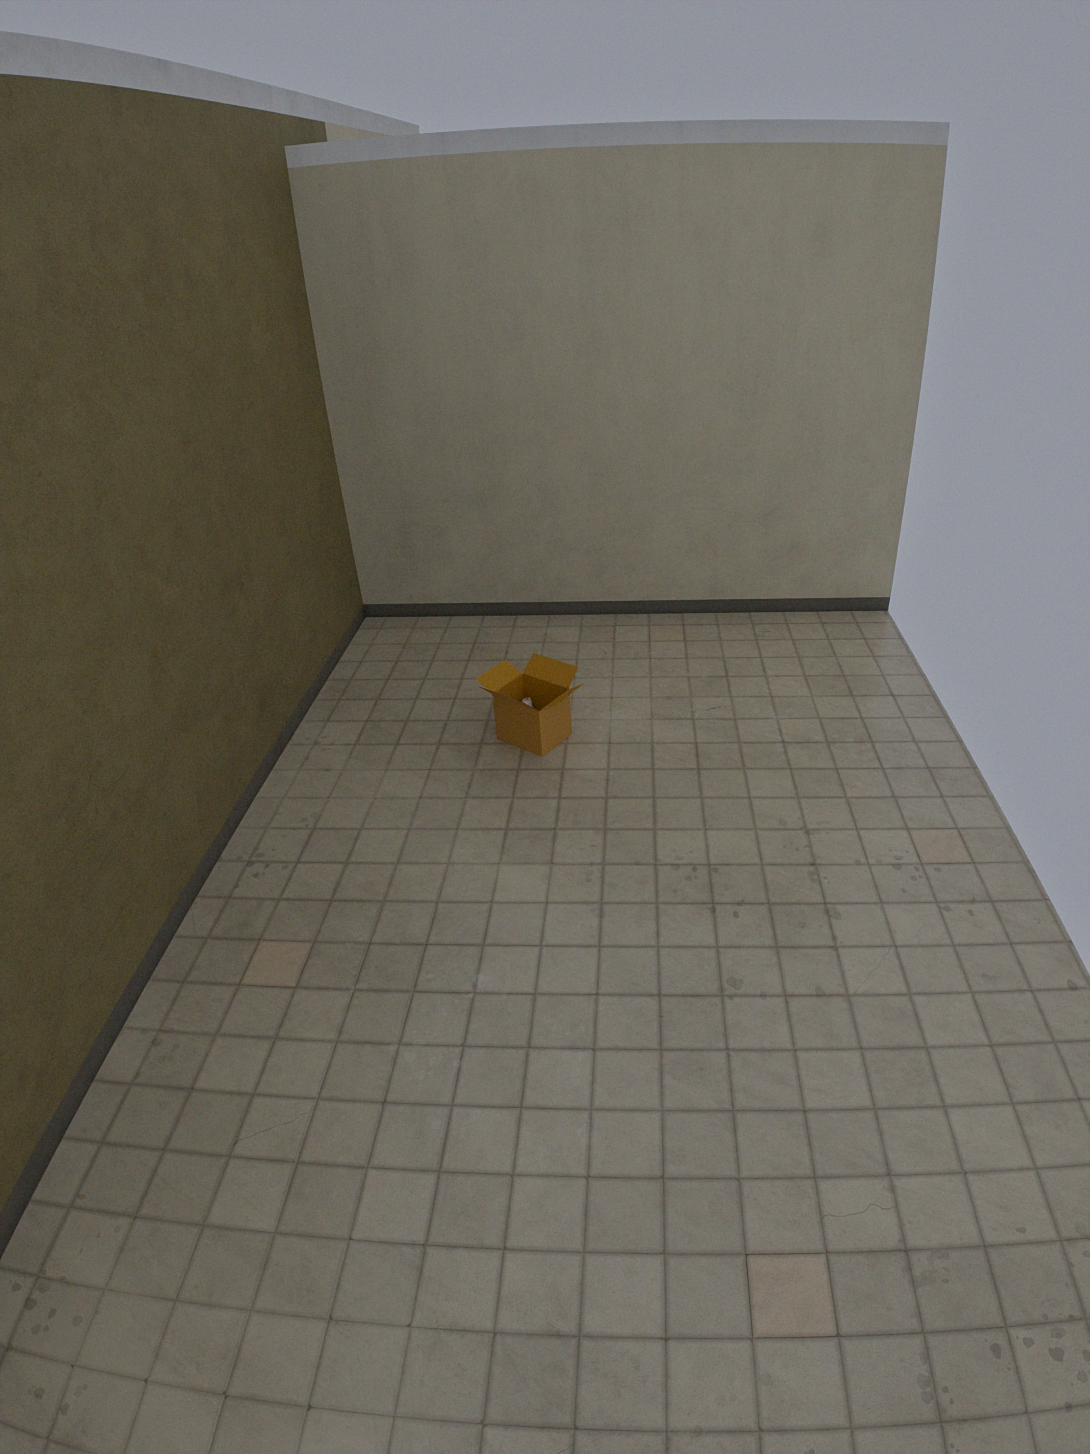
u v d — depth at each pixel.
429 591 4.998
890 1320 1.803
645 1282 1.916
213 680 3.254
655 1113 2.309
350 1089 2.395
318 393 4.342
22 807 2.167
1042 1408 1.593
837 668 4.384
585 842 3.291
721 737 3.878
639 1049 2.491
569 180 3.852
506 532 4.785
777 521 4.686
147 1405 1.645
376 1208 2.087
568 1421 1.655
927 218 3.859
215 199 3.172
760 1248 1.973
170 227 2.857
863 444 4.444
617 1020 2.583
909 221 3.871
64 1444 1.530
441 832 3.372
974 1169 2.108
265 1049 2.515
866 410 4.351
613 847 3.261
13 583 2.141
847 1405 1.652
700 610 4.990
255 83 3.447
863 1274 1.901
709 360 4.258
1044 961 2.693
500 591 4.979
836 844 3.232
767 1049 2.472
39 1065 2.168
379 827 3.411
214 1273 1.929
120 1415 1.616
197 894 3.098
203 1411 1.647
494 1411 1.674
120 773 2.632
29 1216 2.024
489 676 3.869
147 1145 2.228
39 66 2.072
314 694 4.287
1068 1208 1.990
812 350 4.209
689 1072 2.417
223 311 3.290
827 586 4.877
